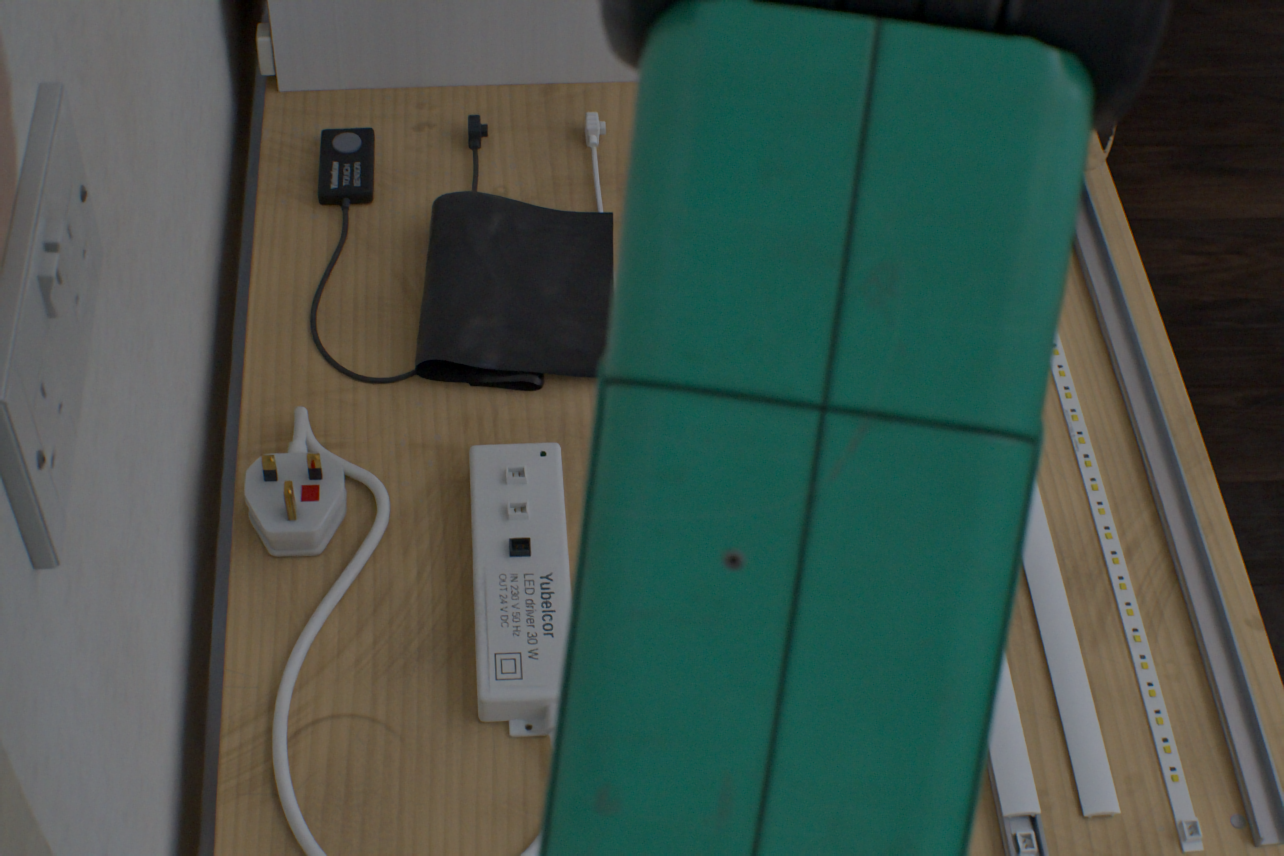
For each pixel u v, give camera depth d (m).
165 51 0.900
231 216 1.141
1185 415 1.006
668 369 0.307
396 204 1.085
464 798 0.842
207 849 0.941
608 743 0.320
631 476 0.313
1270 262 2.227
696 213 0.302
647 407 0.310
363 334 1.019
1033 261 0.300
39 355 0.583
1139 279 1.071
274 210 1.078
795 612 0.313
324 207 1.081
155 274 0.859
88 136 0.711
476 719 0.869
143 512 0.808
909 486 0.307
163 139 0.890
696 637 0.315
